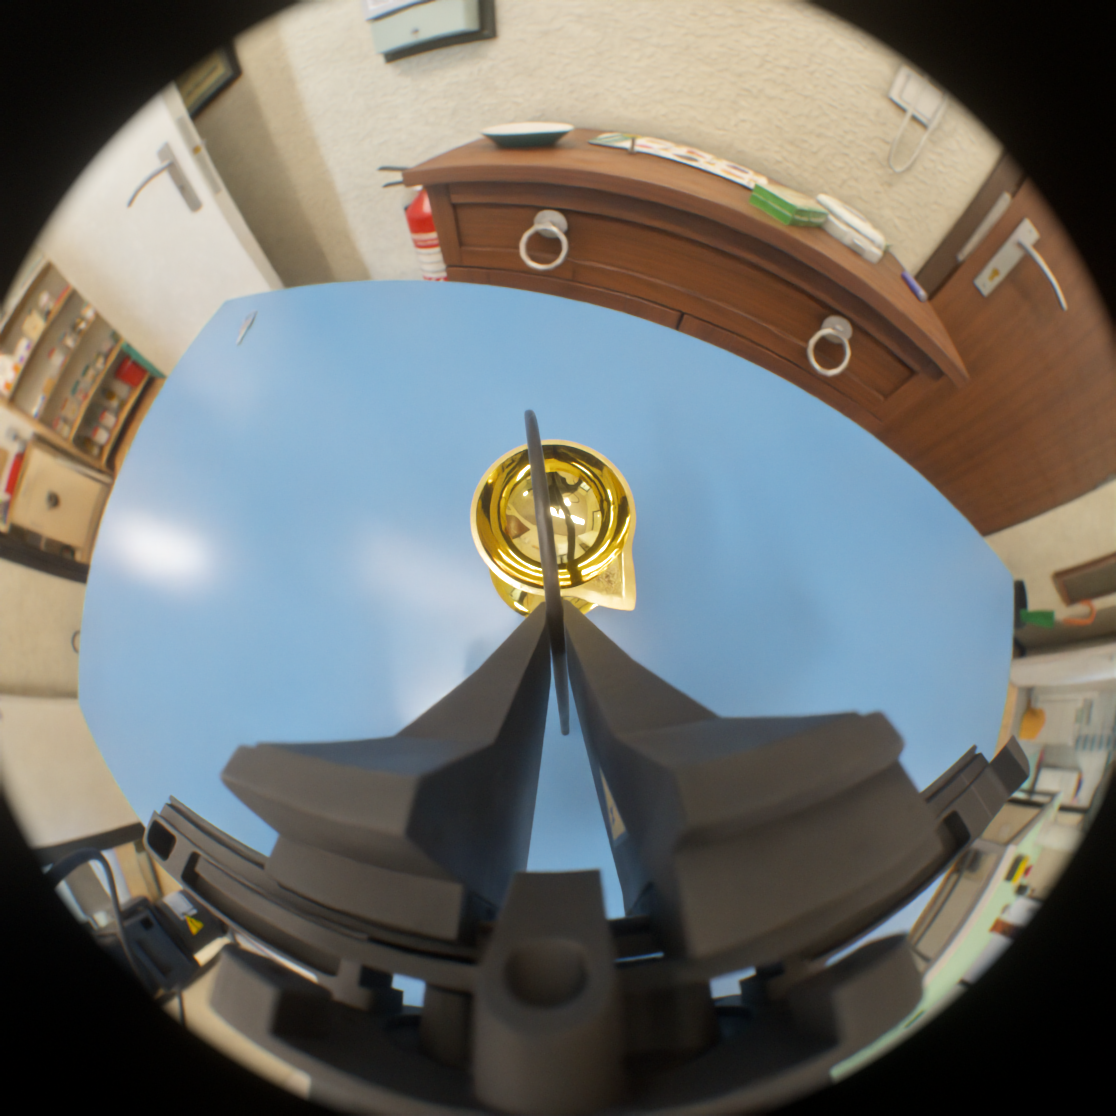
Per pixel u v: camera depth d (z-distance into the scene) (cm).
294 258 59.8
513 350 22.5
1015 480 31.4
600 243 26.8
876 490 20.6
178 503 19.6
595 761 6.3
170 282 28.8
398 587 18.4
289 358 23.0
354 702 16.7
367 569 18.6
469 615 18.1
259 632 17.4
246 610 17.7
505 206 24.4
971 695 15.7
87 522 80.5
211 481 20.1
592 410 21.2
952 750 14.5
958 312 19.8
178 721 14.9
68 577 34.2
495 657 6.9
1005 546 49.3
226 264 33.0
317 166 30.5
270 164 24.8
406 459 20.3
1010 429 25.2
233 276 37.0
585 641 7.3
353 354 22.7
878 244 15.2
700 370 22.4
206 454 20.7
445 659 17.5
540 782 16.0
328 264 63.6
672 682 17.4
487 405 21.2
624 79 15.1
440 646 17.7
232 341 24.7
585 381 21.8
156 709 14.8
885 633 17.8
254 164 22.5
